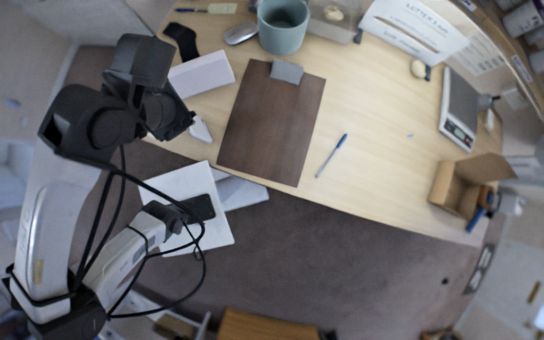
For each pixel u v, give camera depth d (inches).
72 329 3.04
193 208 18.68
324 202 19.80
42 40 32.16
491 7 4.95
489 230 54.26
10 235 25.78
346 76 19.89
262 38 17.90
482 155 12.87
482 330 33.57
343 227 54.33
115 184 54.39
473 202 17.21
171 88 10.55
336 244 54.30
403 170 19.83
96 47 54.76
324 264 54.25
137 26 38.29
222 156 19.71
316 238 54.31
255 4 19.73
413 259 54.24
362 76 19.90
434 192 18.83
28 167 54.40
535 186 24.80
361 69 19.90
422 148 19.84
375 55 19.92
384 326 54.02
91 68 54.69
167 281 54.17
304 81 19.77
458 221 19.78
